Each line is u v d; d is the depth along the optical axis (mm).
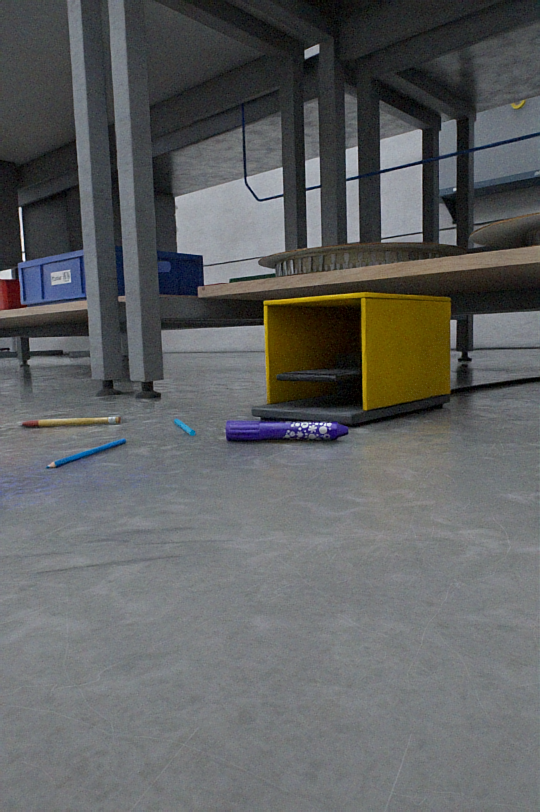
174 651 196
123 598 238
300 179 1550
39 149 2297
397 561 267
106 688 176
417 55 1456
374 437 591
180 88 1784
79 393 1233
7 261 2448
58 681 181
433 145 2068
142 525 332
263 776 139
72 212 2651
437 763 141
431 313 771
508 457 477
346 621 213
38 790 137
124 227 1056
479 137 3125
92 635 209
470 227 2027
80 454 521
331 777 138
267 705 166
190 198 4641
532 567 256
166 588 246
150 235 1058
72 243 2658
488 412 743
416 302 740
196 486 417
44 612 228
